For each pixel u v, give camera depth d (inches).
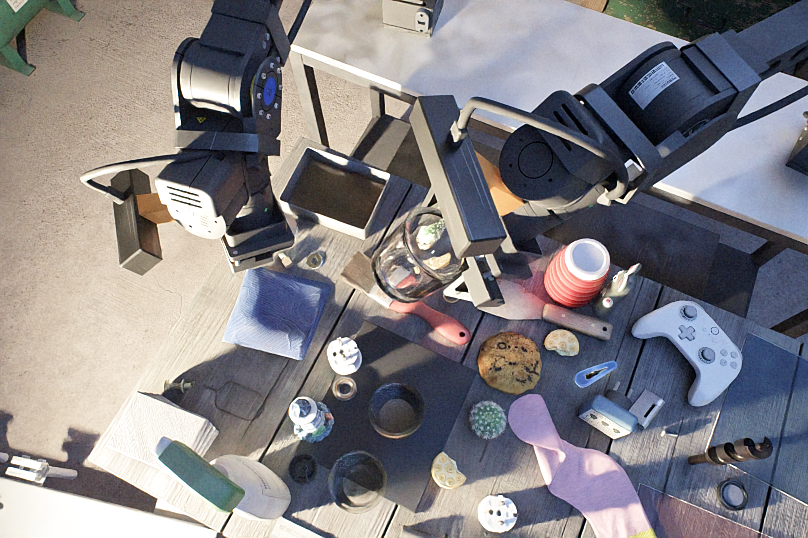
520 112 14.59
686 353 32.43
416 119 17.22
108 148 76.23
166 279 69.11
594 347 34.45
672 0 63.91
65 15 84.80
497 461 31.98
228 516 30.94
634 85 17.09
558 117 17.22
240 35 19.02
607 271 32.49
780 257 70.19
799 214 37.95
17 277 69.22
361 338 34.50
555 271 33.76
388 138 66.46
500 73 42.43
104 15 85.15
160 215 22.72
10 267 69.72
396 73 42.43
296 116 78.20
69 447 61.74
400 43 43.52
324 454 31.97
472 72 42.46
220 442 32.37
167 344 34.53
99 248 70.69
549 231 57.45
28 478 51.85
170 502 31.18
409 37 43.75
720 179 38.97
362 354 34.13
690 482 31.56
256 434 32.54
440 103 17.00
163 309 67.68
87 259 70.13
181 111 19.93
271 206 24.35
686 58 16.70
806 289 68.60
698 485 31.50
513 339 34.01
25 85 80.22
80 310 67.63
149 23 84.55
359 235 36.63
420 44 43.48
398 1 41.65
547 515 30.92
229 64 18.82
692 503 31.15
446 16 44.55
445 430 32.46
